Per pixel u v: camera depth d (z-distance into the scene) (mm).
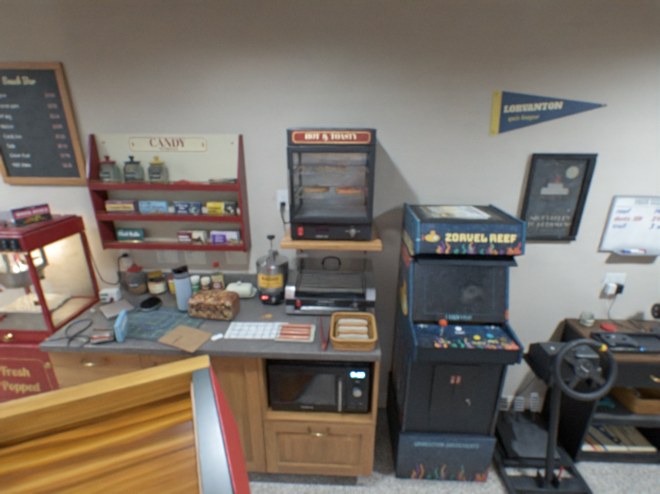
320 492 1826
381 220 1935
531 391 2295
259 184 1894
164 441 852
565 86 1666
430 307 1650
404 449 1822
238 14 1621
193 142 1822
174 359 1592
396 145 1793
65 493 746
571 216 1871
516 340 1531
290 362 1654
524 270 2001
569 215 1870
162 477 793
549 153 1752
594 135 1736
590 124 1719
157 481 785
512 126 1735
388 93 1710
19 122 1823
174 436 864
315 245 1548
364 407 1696
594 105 1686
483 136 1760
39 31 1681
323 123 1771
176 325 1711
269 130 1794
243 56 1681
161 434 864
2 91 1773
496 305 1638
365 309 1814
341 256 2020
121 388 891
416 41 1628
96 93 1768
